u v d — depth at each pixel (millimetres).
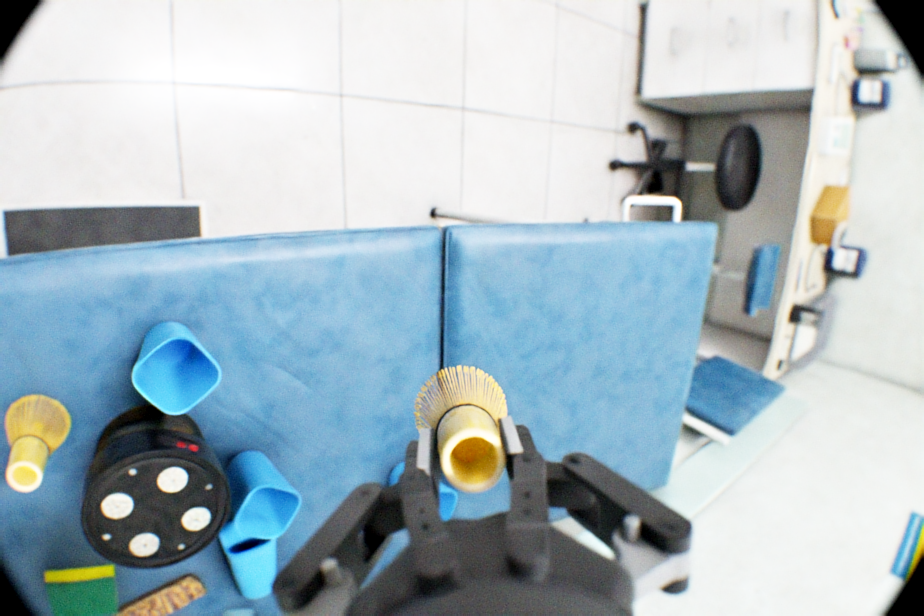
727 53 1511
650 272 800
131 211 825
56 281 387
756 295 1369
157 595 504
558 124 1661
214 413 512
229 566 567
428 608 91
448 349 706
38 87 781
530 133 1592
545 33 1517
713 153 2079
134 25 859
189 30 927
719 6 1492
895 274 1558
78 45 805
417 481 178
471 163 1475
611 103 1806
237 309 499
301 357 559
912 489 976
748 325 2035
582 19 1601
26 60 748
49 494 418
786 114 1747
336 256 552
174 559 399
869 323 1661
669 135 2109
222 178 1057
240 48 1000
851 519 907
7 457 387
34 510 410
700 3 1544
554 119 1643
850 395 1515
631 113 1898
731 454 1160
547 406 804
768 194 1871
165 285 448
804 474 1083
